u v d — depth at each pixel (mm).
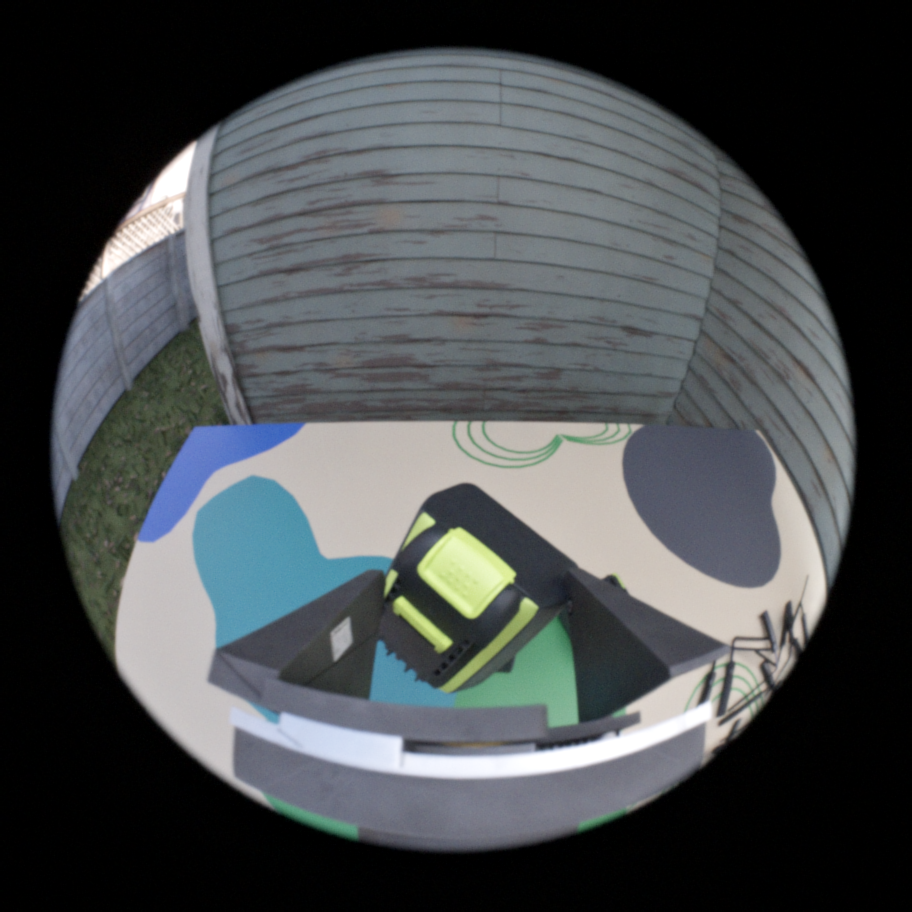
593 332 1074
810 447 520
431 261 918
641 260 890
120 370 2057
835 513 370
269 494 528
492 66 427
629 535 486
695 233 785
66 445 1188
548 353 1128
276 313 978
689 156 557
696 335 1051
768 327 651
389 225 829
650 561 450
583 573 136
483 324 1057
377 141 642
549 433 653
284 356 1087
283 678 57
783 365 617
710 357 993
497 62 408
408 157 691
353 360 1116
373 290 969
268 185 681
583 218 817
